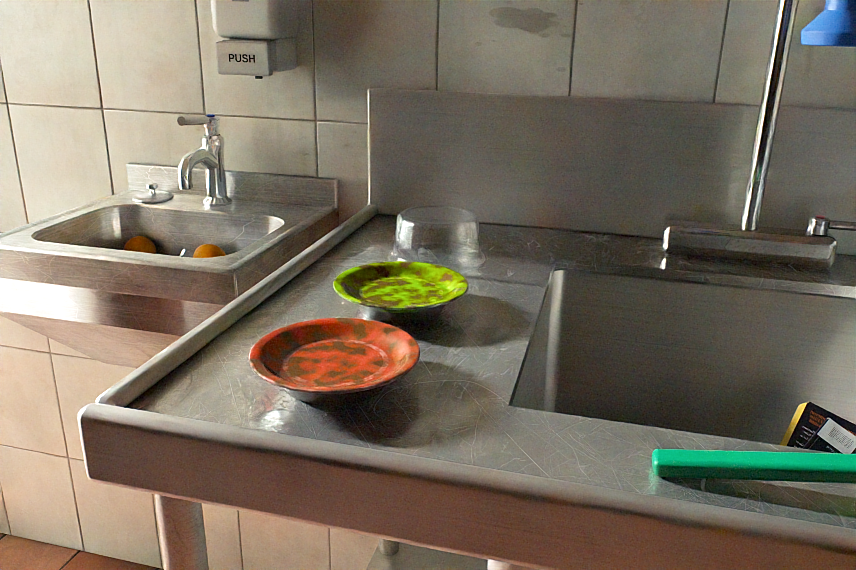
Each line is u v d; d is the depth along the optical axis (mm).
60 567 1655
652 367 1022
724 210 1066
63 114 1331
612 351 1029
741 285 954
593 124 1074
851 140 994
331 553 1508
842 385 963
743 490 518
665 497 509
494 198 1149
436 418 603
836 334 943
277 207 1230
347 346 684
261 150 1253
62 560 1675
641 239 1099
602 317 1017
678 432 589
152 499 1591
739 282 954
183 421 557
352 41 1152
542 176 1118
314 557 1524
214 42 1212
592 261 996
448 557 1359
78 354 1509
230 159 1274
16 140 1376
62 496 1659
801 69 1005
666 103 1040
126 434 562
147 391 637
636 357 1023
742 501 506
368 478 517
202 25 1207
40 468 1648
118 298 984
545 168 1113
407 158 1164
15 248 1000
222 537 1572
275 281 858
